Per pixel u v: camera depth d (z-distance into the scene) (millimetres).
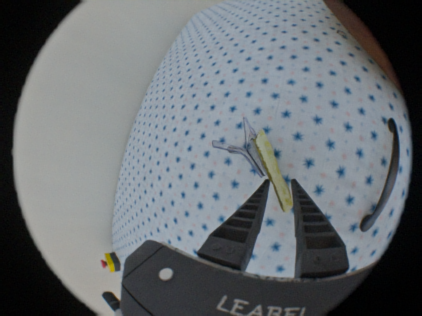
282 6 180
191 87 277
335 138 115
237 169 179
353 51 94
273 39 184
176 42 419
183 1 412
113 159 446
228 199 177
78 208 338
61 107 242
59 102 230
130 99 443
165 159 272
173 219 226
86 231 362
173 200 236
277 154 153
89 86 303
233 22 259
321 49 130
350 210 89
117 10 235
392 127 56
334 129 117
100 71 315
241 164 178
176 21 450
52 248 181
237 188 173
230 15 277
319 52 133
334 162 112
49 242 178
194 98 262
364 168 88
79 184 342
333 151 115
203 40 309
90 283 305
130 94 436
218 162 199
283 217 133
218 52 257
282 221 132
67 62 201
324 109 127
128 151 404
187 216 210
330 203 106
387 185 52
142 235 277
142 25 350
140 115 407
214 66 252
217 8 339
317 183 120
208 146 215
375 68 70
